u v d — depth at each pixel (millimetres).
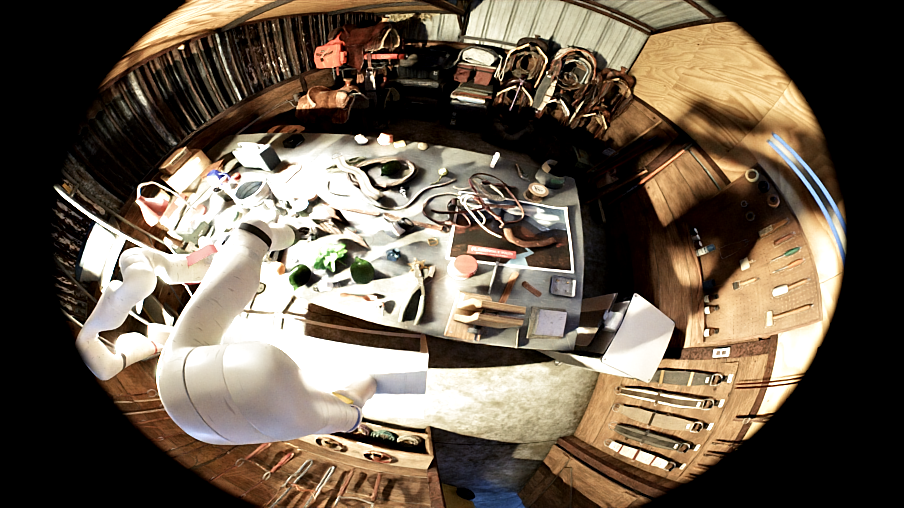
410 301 599
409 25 1560
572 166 2442
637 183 1569
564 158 2302
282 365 80
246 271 176
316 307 1368
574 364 1048
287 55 1005
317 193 783
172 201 667
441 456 765
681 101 857
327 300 580
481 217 795
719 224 698
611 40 1098
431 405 1069
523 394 1149
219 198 720
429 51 1716
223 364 56
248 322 558
